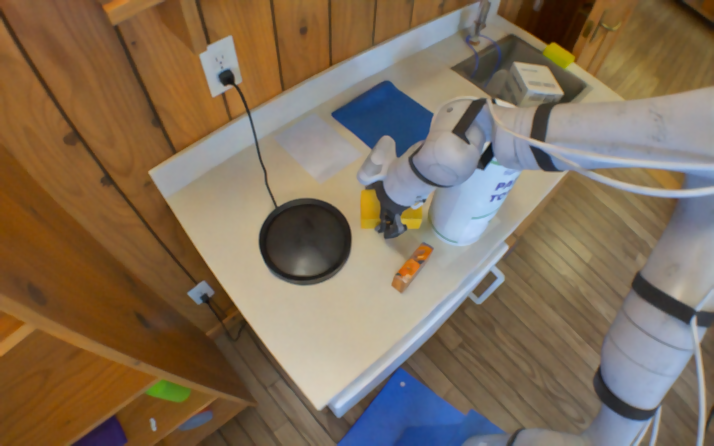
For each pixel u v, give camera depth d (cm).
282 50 77.1
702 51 296.8
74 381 61.2
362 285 71.7
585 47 120.3
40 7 39.2
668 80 258.7
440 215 71.7
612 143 30.1
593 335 153.2
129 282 81.2
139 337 61.9
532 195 83.0
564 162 30.2
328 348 65.5
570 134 33.2
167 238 92.2
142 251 88.5
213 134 78.6
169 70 62.0
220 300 134.8
